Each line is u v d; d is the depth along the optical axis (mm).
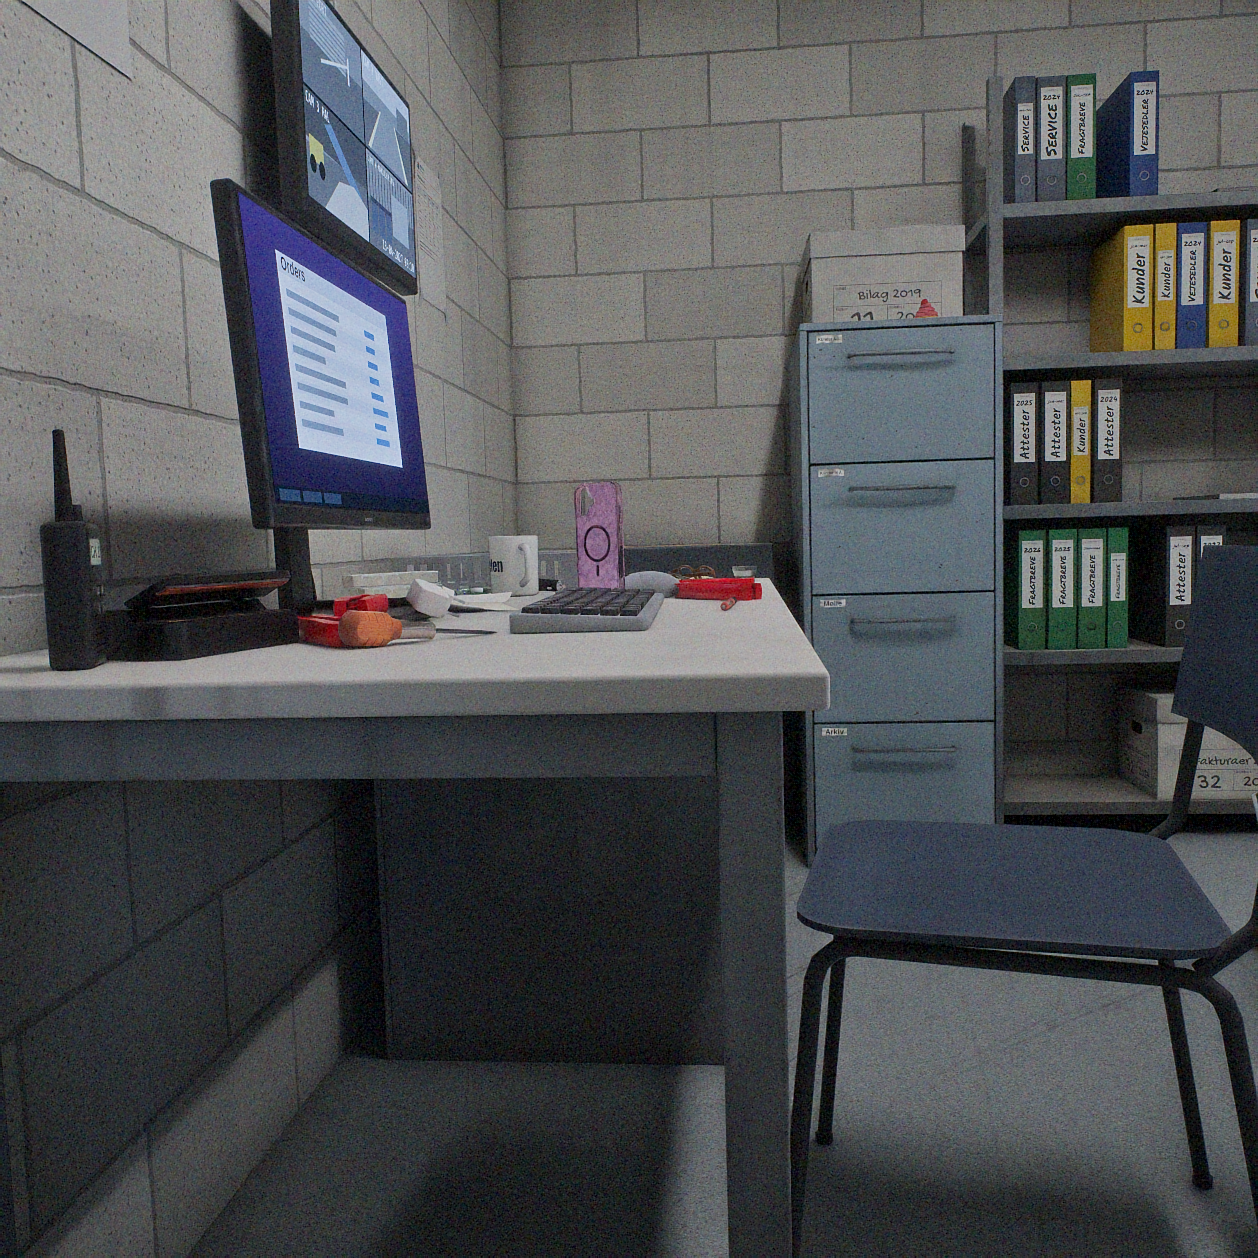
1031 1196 1386
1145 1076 1676
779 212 3206
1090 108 2814
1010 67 3113
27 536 1050
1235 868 2658
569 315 3289
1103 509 2867
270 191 1618
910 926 1057
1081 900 1128
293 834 1651
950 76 3130
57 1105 1077
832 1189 1413
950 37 3121
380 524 1346
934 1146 1504
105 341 1187
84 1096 1121
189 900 1340
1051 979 2043
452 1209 1394
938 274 2842
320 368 1191
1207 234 2826
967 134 3135
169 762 807
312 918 1717
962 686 2681
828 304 2870
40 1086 1052
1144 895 1134
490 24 3127
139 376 1253
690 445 3289
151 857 1257
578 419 3313
